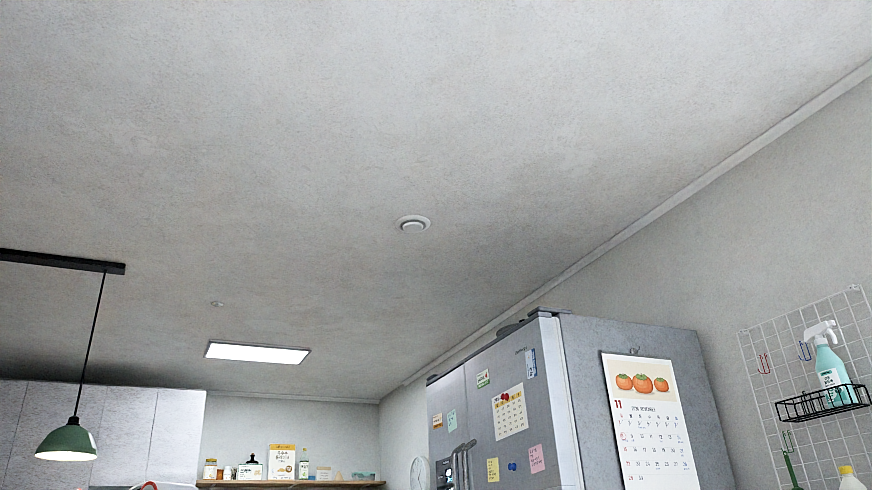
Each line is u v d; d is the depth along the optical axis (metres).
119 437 3.950
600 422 1.927
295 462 4.886
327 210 2.505
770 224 2.133
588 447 1.868
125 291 3.110
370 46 1.728
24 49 1.673
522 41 1.739
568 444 1.843
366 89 1.883
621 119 2.073
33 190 2.274
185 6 1.575
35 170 2.165
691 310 2.393
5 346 3.738
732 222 2.280
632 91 1.950
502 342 2.194
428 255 2.915
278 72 1.800
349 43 1.714
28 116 1.914
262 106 1.928
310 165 2.221
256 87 1.851
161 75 1.787
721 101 2.015
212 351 3.933
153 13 1.589
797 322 1.989
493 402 2.186
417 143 2.137
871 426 1.739
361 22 1.650
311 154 2.163
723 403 2.197
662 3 1.642
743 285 2.196
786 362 1.974
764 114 2.086
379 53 1.753
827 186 1.965
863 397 1.770
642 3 1.639
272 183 2.312
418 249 2.855
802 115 2.072
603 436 1.908
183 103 1.897
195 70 1.776
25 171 2.167
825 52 1.835
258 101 1.906
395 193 2.416
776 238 2.104
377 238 2.739
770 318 2.079
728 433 2.159
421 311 3.555
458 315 3.642
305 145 2.115
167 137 2.040
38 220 2.463
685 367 2.184
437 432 2.559
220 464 4.655
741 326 2.177
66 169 2.169
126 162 2.150
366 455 5.145
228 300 3.276
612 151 2.236
